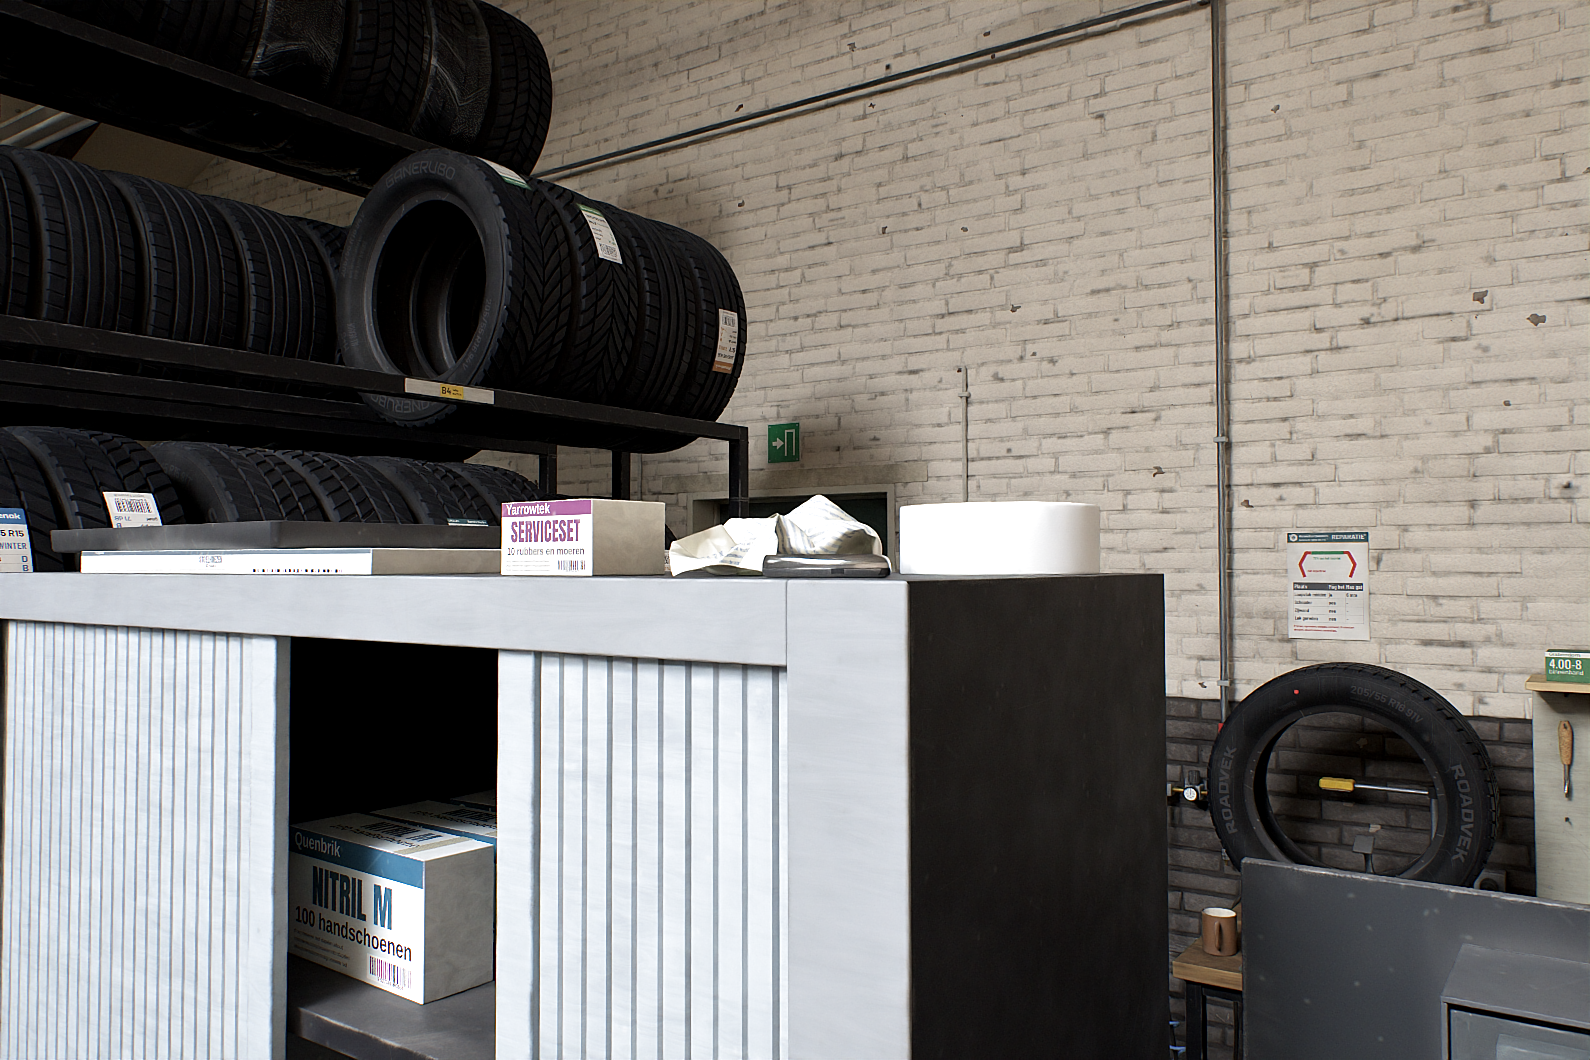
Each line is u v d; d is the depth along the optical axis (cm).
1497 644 305.3
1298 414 334.4
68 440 192.8
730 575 87.3
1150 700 92.7
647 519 88.1
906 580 62.8
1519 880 301.0
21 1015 122.7
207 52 278.5
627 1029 74.0
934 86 405.1
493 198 249.7
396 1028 93.7
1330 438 329.7
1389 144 322.8
